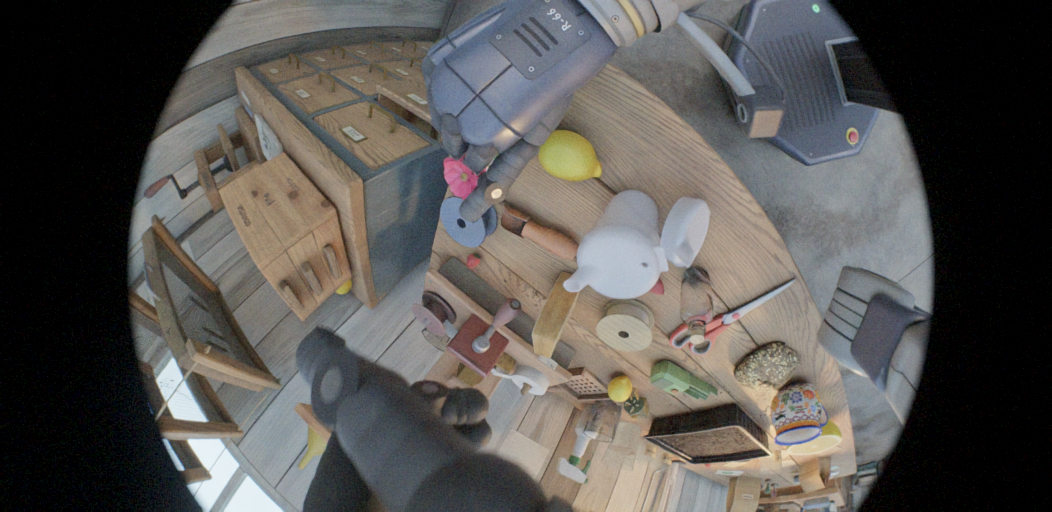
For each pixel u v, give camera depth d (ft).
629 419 2.028
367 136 1.114
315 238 0.959
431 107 0.394
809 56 0.744
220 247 1.341
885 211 1.139
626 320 1.096
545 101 0.355
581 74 0.330
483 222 1.125
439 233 1.522
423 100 1.326
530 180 1.011
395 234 1.561
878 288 0.257
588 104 0.713
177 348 0.351
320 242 1.011
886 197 1.058
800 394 0.789
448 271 1.521
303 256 0.939
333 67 1.334
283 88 0.976
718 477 2.314
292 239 0.813
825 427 0.756
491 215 1.213
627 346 1.205
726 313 0.937
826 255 2.071
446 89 0.332
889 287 0.224
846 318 0.358
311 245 0.957
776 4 0.628
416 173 1.300
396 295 2.178
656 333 1.218
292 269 0.904
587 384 1.842
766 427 1.247
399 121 1.304
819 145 1.137
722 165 0.624
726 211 0.704
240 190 0.724
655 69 2.086
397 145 1.180
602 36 0.282
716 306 0.946
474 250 1.466
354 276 1.552
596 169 0.772
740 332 0.950
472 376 1.414
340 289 1.514
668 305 1.076
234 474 0.693
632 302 1.150
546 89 0.338
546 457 1.992
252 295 1.421
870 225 1.399
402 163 1.130
